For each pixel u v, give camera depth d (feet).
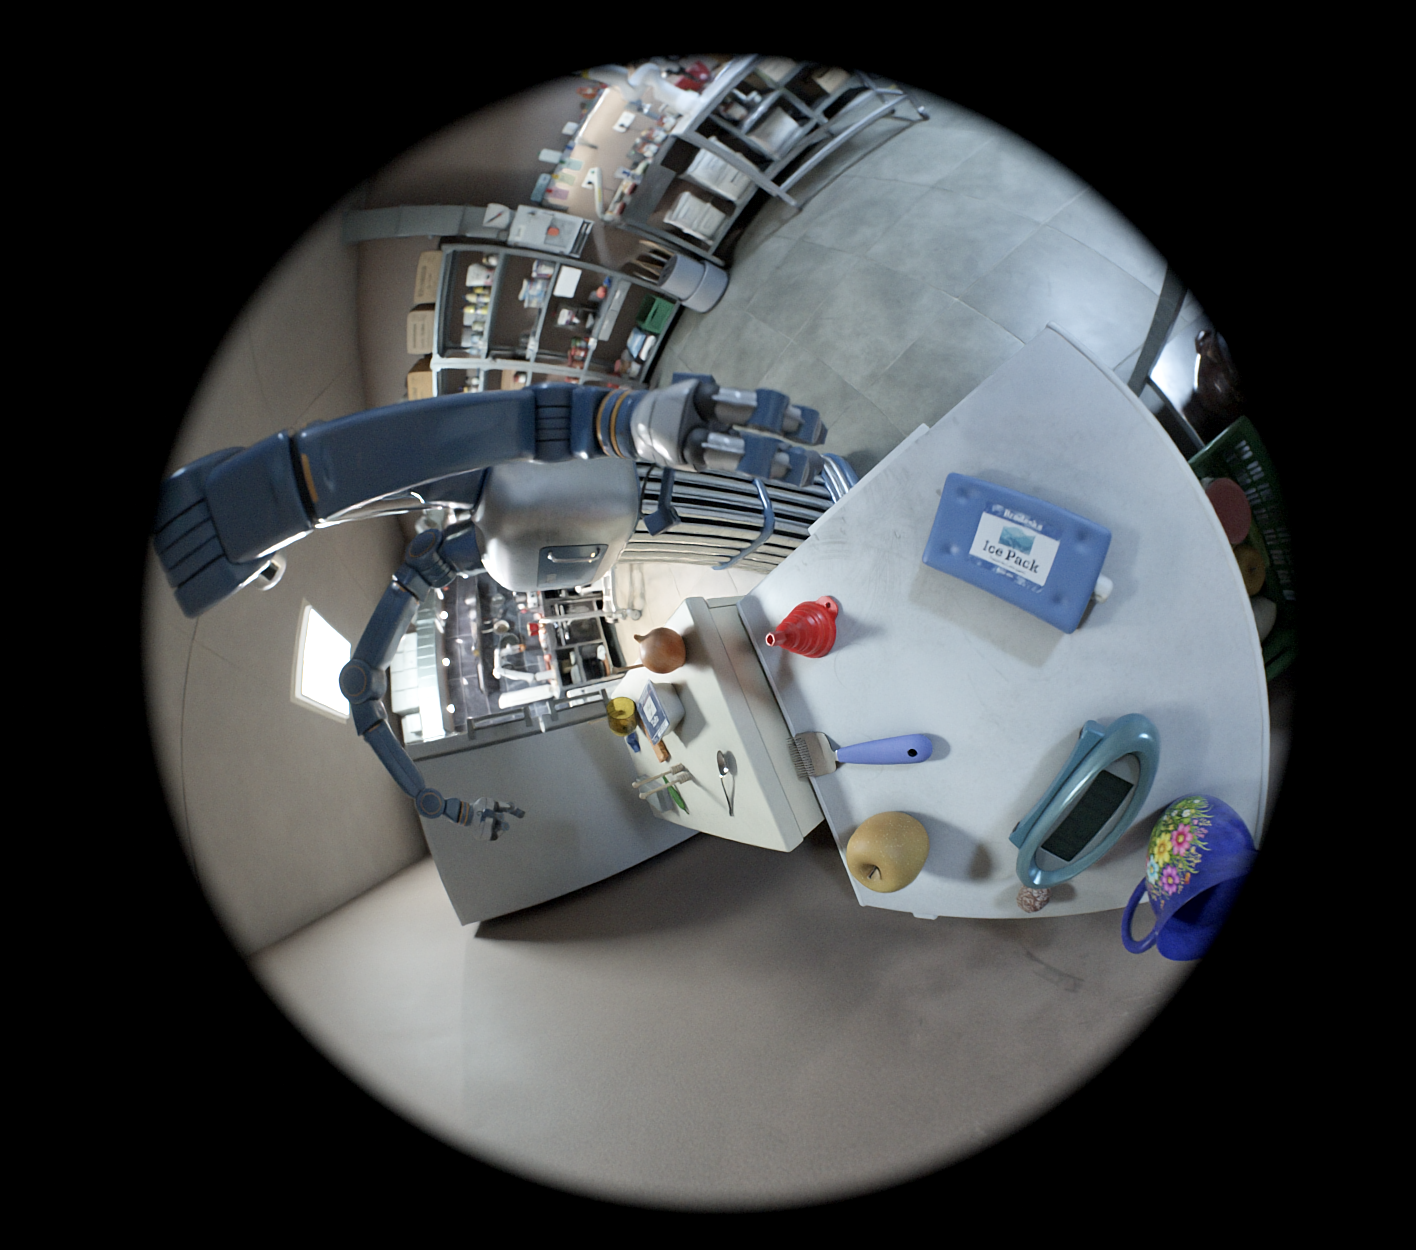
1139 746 0.240
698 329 5.225
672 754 1.970
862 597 1.025
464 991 0.746
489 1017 0.583
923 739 0.844
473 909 1.730
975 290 1.335
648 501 1.776
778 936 1.299
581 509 1.388
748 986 0.935
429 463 0.407
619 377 6.731
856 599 1.046
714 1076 0.392
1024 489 0.522
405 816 5.032
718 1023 0.706
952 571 0.682
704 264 3.682
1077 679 0.471
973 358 1.810
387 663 1.368
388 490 0.356
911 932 0.896
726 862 2.632
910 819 0.873
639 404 0.552
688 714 1.676
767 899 1.758
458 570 1.710
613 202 2.119
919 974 0.625
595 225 2.820
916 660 0.890
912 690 0.911
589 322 5.052
